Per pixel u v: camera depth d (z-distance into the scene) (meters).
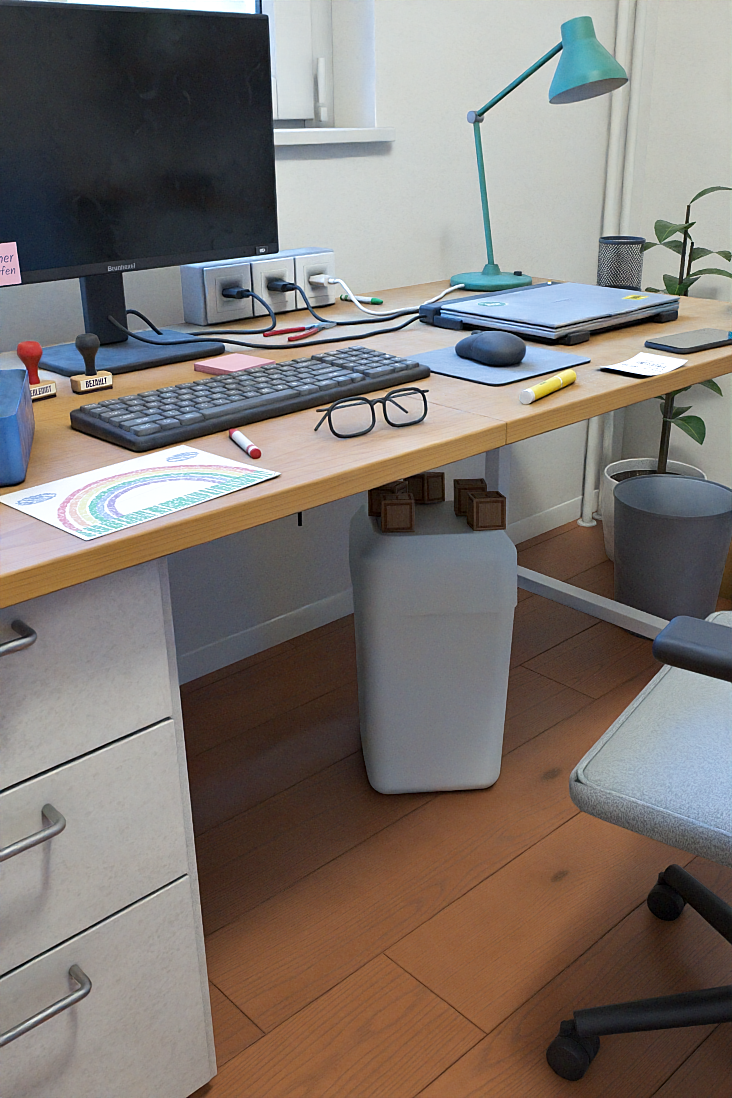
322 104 2.077
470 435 1.097
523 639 2.244
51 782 0.906
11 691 0.854
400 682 1.626
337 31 2.036
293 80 1.993
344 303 1.832
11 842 0.895
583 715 1.961
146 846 1.003
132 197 1.382
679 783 0.988
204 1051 1.147
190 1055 1.132
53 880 0.938
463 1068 1.241
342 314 1.734
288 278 1.728
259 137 1.490
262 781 1.780
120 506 0.901
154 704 0.961
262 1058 1.258
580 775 1.020
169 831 1.018
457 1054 1.260
